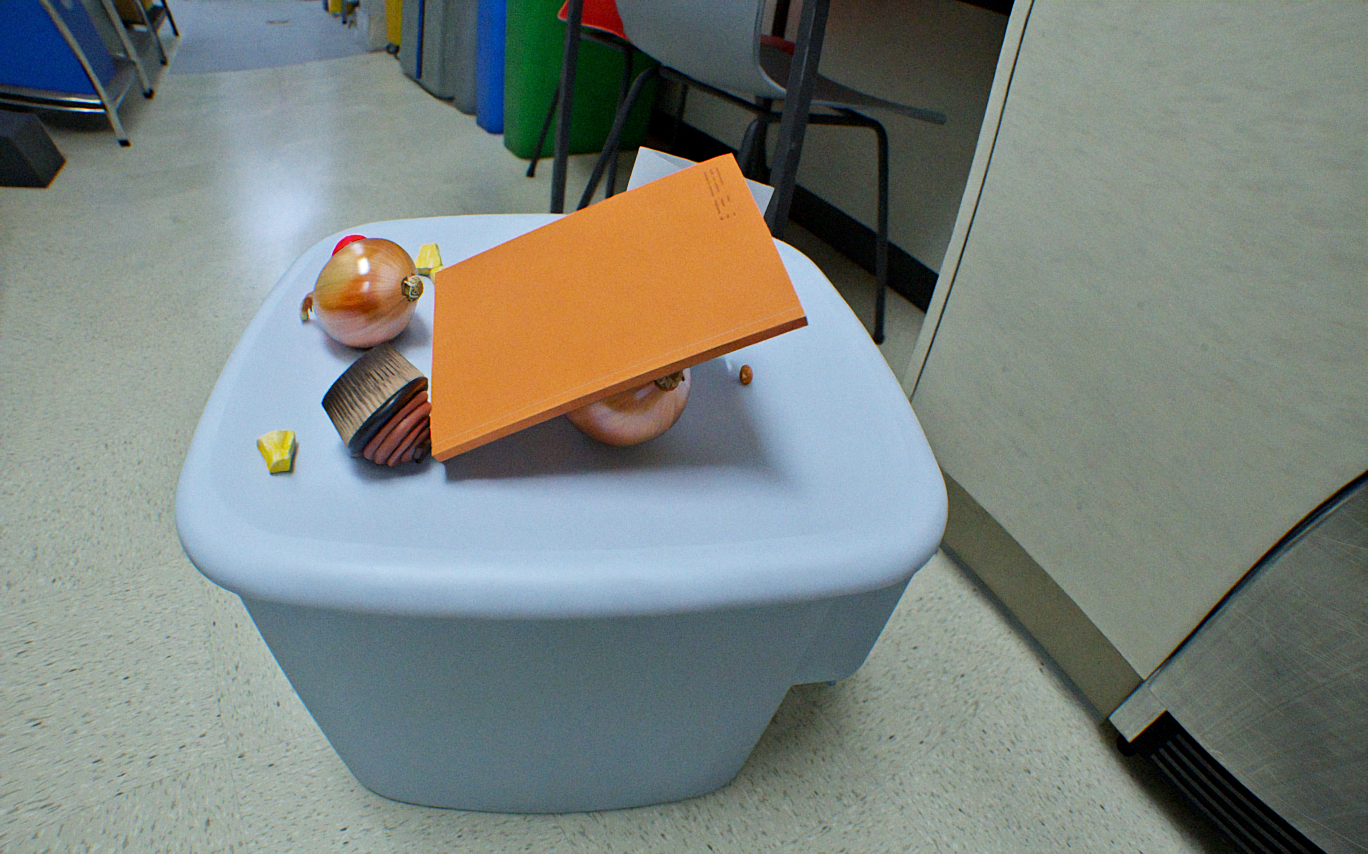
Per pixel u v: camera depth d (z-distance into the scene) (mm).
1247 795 548
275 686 652
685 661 438
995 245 671
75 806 513
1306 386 424
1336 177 386
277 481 374
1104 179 527
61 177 1638
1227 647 500
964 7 1087
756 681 484
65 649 619
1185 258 481
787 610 424
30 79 1787
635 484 420
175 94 2535
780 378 521
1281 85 396
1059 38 510
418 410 381
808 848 614
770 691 510
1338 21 376
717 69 891
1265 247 424
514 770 526
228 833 520
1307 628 442
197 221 1481
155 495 810
